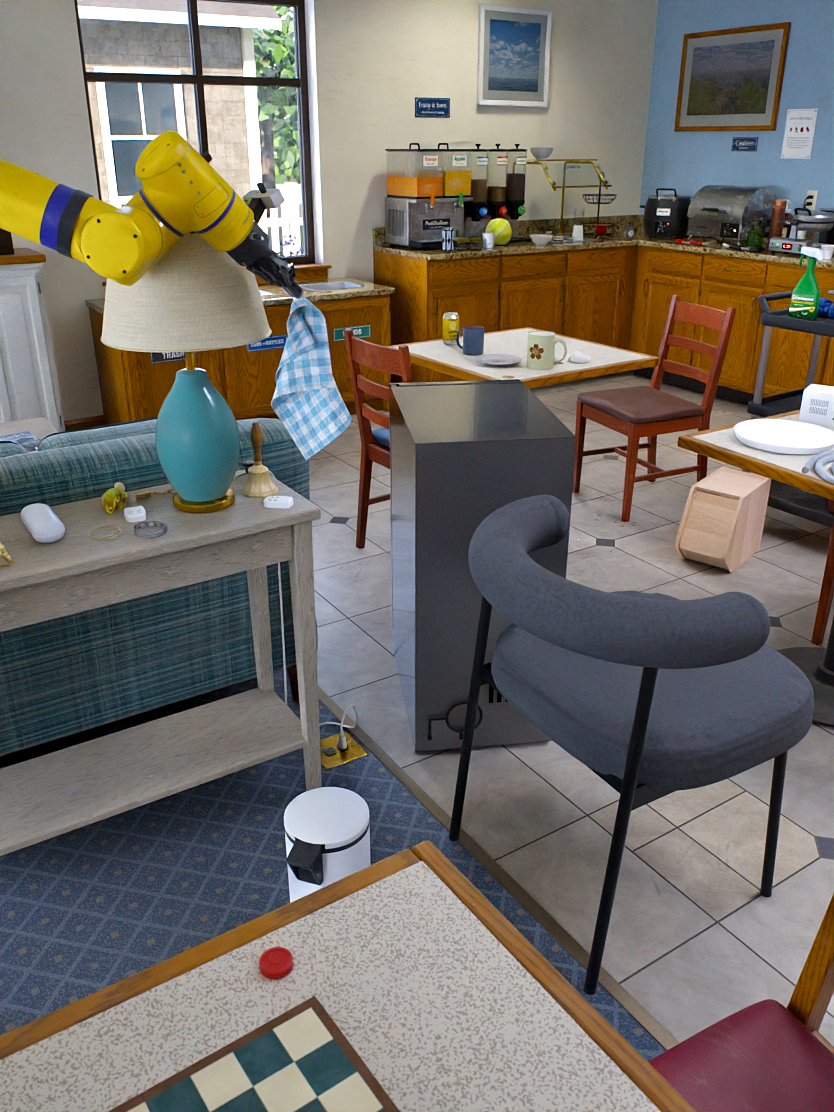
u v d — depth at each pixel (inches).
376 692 106.27
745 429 99.86
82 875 79.52
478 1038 32.14
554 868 80.31
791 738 66.46
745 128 227.78
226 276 66.04
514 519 70.63
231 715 89.09
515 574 62.04
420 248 215.41
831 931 44.02
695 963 70.81
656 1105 29.88
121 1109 29.47
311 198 214.18
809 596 128.53
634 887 78.19
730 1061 42.52
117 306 66.05
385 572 136.00
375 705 103.81
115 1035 32.22
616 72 243.05
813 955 44.95
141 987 34.07
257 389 196.16
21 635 81.31
